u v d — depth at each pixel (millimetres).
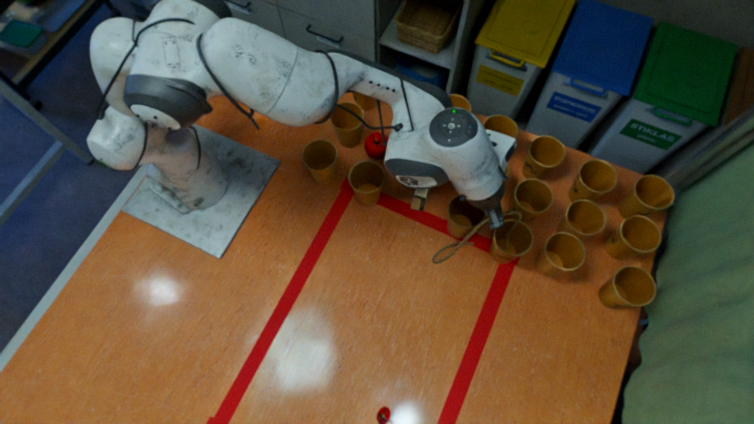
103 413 1071
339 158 1305
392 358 1097
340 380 1082
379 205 1246
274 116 673
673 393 874
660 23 1844
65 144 2153
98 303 1169
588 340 1099
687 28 1918
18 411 1079
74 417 1070
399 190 1261
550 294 1142
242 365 1101
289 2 1986
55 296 1182
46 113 2470
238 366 1101
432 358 1094
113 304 1167
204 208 1244
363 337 1117
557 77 1809
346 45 2058
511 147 816
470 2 1610
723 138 992
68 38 2458
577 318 1119
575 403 1049
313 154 1239
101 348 1127
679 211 1162
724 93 1713
